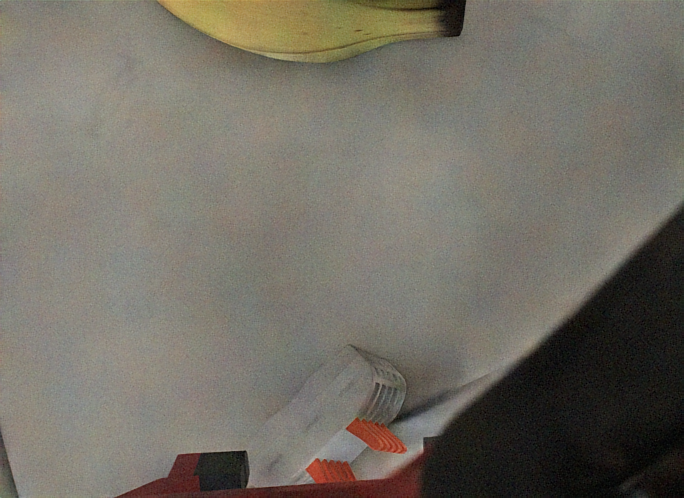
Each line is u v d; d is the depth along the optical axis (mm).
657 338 51
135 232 295
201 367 279
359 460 258
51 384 294
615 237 249
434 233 265
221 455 210
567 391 55
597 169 254
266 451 237
